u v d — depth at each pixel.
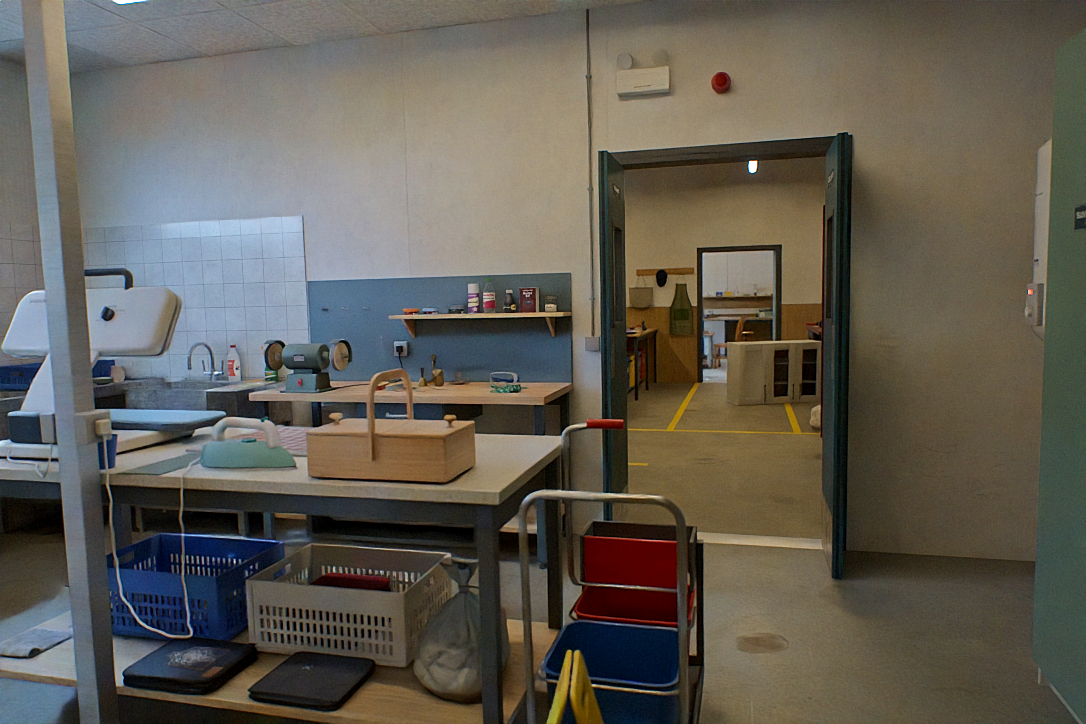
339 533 2.058
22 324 2.565
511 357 4.328
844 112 3.774
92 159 4.981
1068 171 2.289
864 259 3.813
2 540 4.464
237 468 2.135
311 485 1.974
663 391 10.979
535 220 4.239
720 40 3.894
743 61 3.875
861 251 3.813
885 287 3.800
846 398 3.886
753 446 6.780
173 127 4.796
